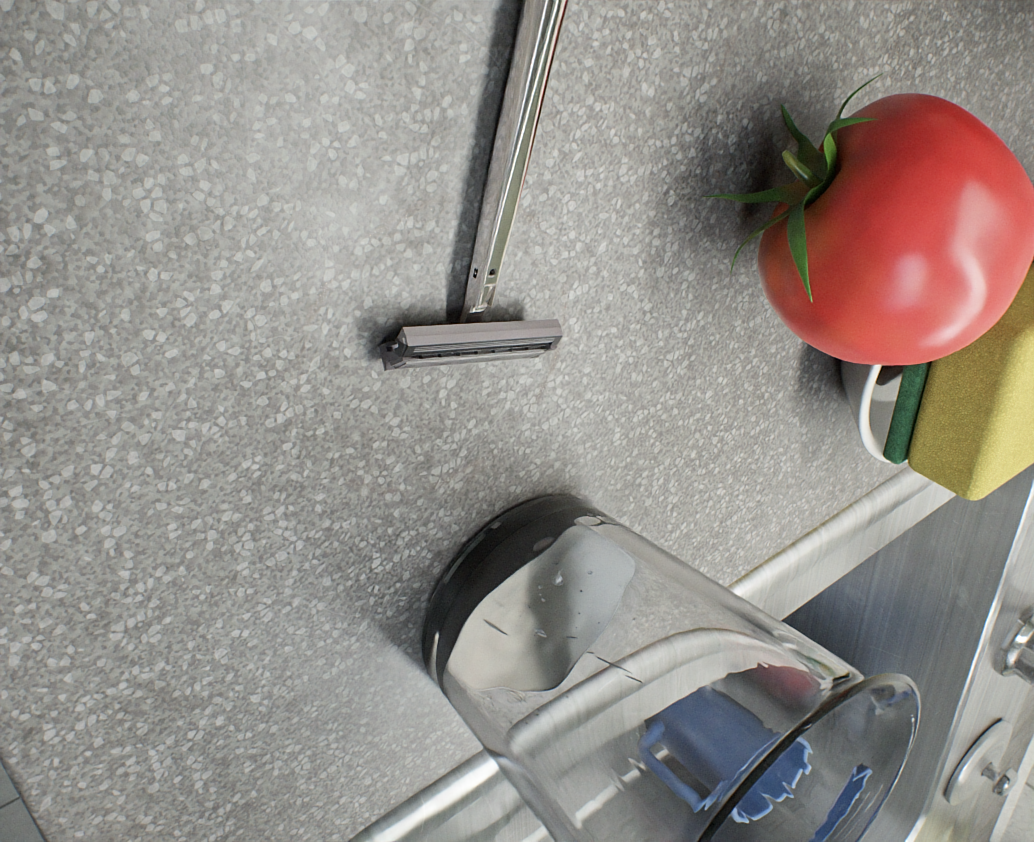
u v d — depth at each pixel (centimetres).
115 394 17.7
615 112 22.0
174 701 21.8
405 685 26.6
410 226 20.0
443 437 23.2
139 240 16.7
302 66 17.1
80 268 16.3
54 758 20.5
